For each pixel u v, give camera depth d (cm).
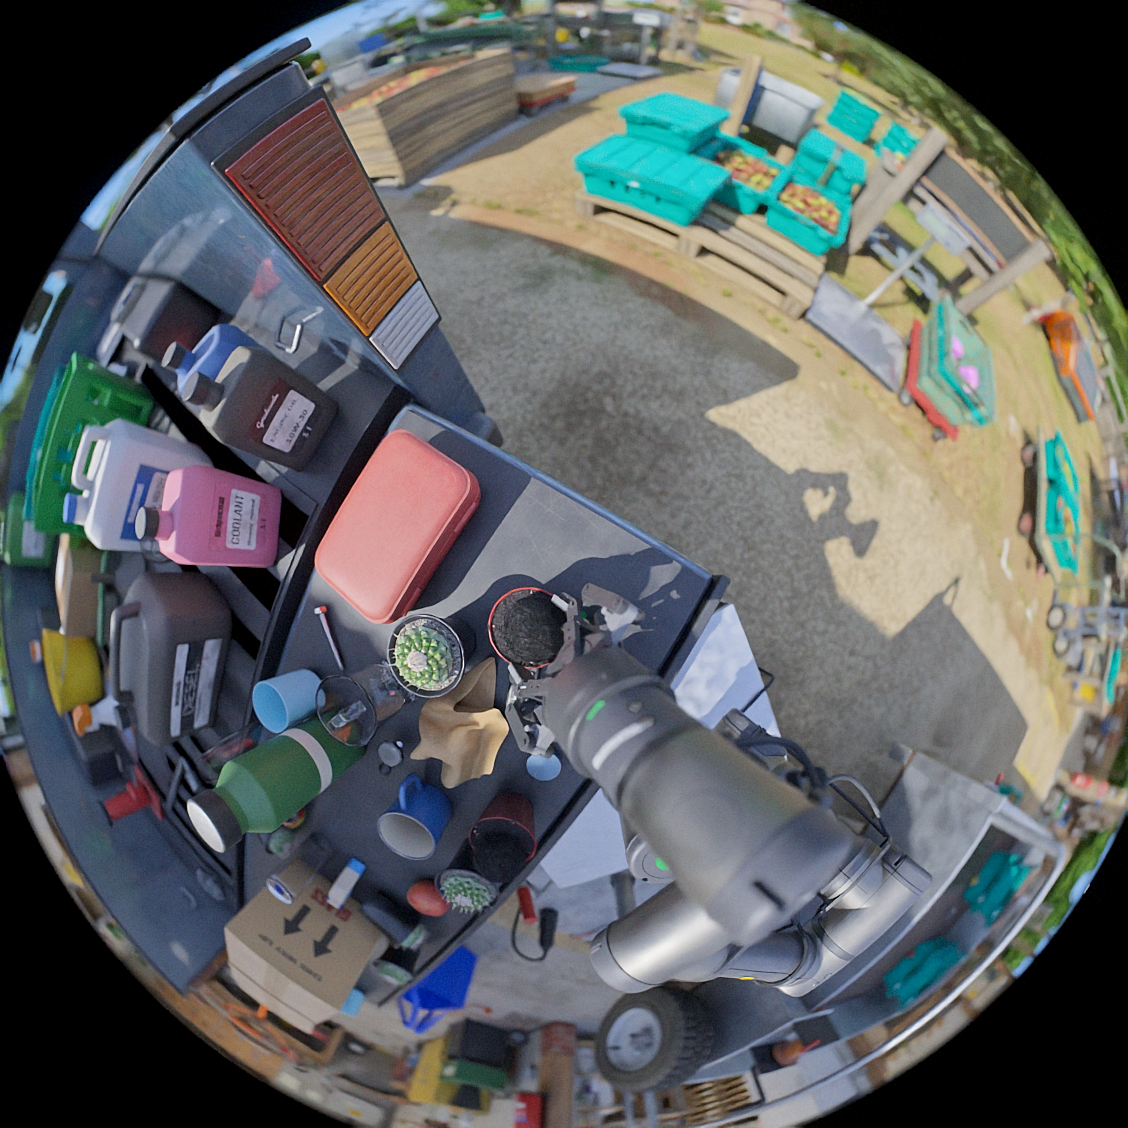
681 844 11.3
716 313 131.4
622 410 130.1
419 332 37.7
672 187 94.9
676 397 130.2
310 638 45.6
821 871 7.6
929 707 126.5
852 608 128.0
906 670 127.2
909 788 61.8
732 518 129.0
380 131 82.4
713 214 119.7
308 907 34.9
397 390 46.8
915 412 131.1
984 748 125.1
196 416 45.3
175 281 28.6
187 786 43.1
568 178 134.2
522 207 134.0
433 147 117.2
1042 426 131.7
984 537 128.8
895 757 73.4
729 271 130.1
